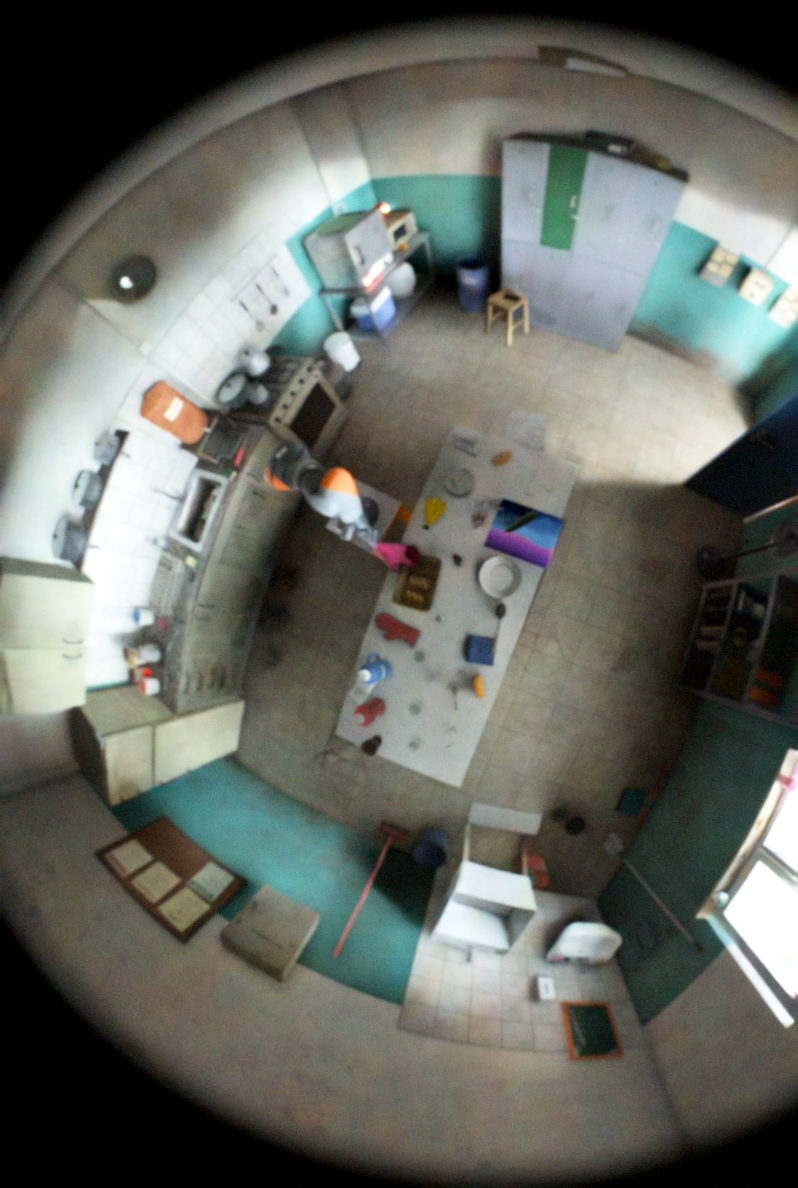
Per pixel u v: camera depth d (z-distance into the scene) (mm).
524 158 915
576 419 2592
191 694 1763
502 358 2633
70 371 478
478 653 1722
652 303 2152
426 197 1523
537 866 2197
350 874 1841
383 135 818
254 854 1545
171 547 1633
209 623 1843
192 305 970
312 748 2418
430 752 1695
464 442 1695
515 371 2623
